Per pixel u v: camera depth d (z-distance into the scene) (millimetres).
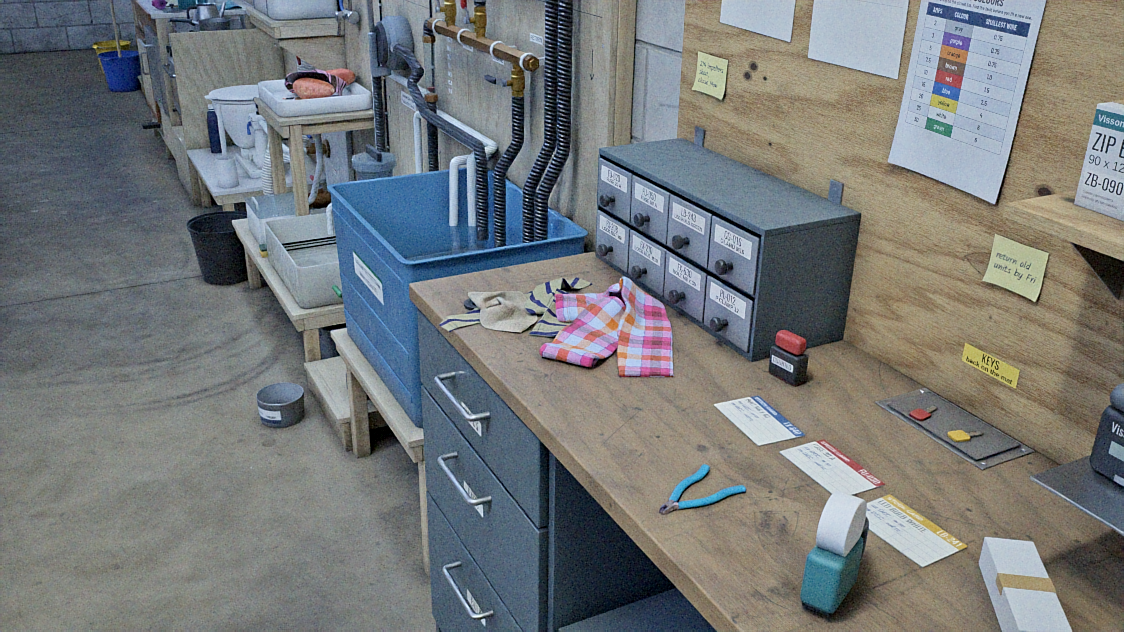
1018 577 1119
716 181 1818
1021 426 1453
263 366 3617
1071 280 1338
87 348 3726
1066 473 1150
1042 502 1322
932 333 1575
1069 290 1343
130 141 6393
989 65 1388
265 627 2398
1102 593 1158
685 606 1716
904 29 1514
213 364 3625
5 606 2450
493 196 2882
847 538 1081
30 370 3562
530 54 2482
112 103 7347
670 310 1867
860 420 1509
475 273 2019
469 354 1722
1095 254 1222
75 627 2388
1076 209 1173
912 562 1204
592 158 2393
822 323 1723
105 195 5383
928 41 1478
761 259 1604
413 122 3515
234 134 4799
